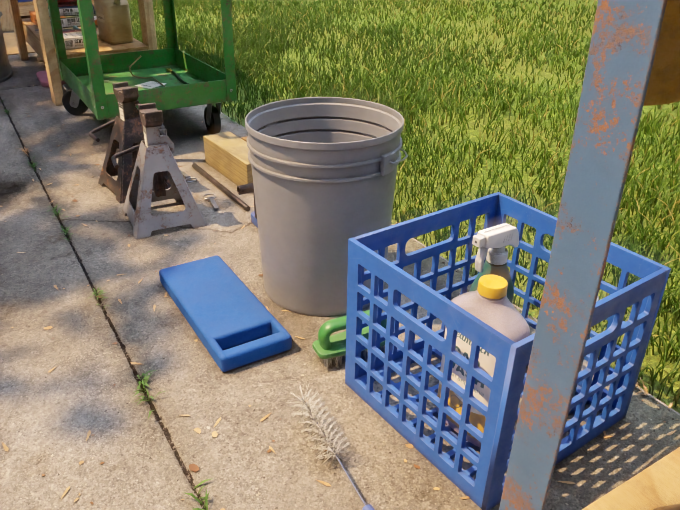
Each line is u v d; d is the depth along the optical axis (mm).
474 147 2166
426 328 872
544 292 431
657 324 1273
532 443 478
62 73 2398
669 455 675
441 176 1843
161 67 2603
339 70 2925
